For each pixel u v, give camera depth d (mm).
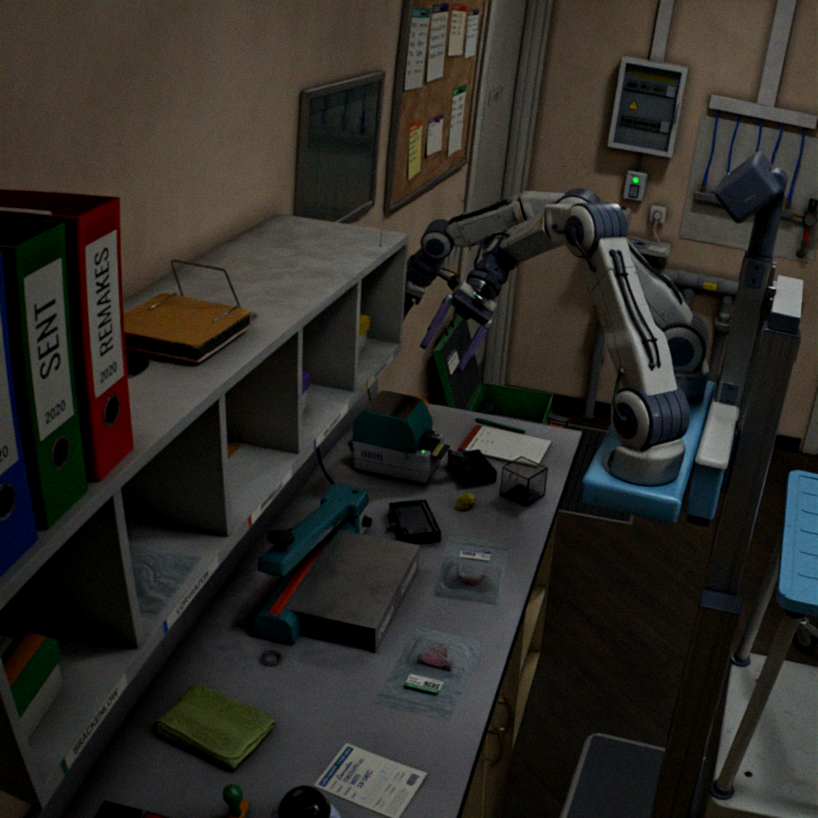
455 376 3166
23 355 667
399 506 2024
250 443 1361
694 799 2343
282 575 1538
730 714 2087
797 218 4297
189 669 1480
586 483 1542
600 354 4542
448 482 2207
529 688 2745
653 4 3893
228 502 1136
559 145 4178
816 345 4575
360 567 1752
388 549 1823
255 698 1464
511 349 4625
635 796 2314
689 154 4184
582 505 3950
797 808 1864
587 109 4103
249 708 1406
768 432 1630
